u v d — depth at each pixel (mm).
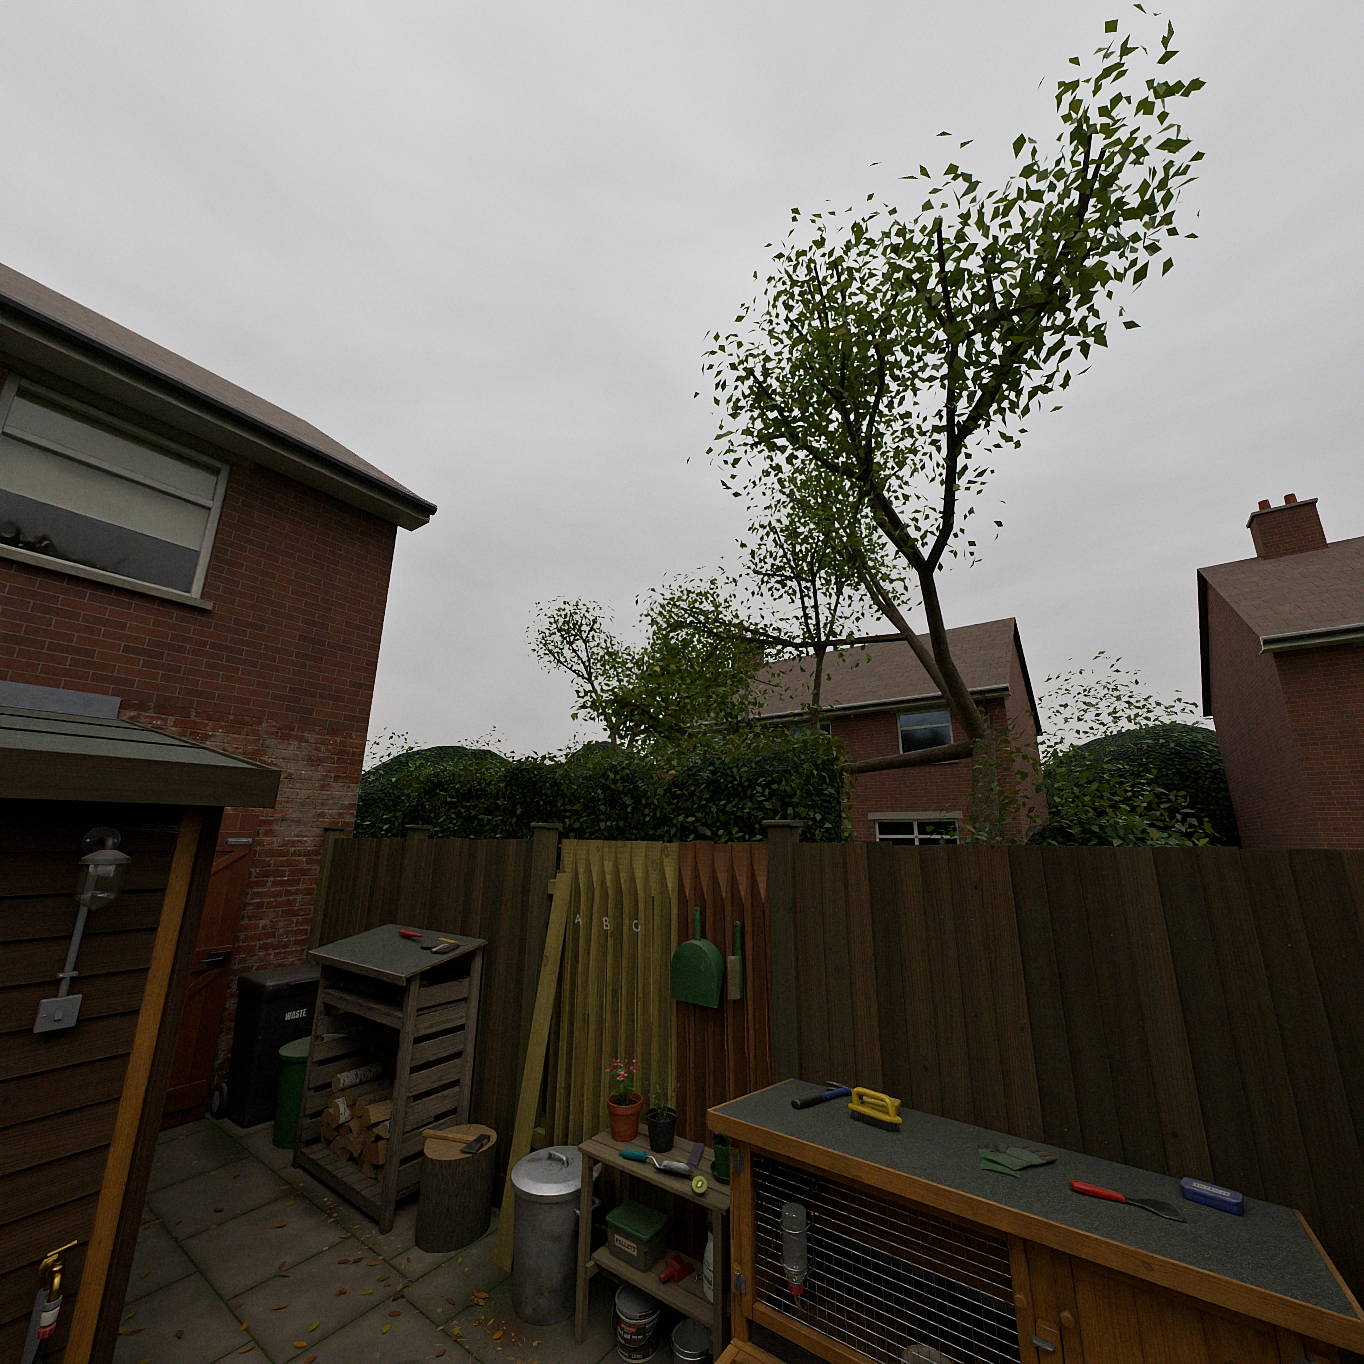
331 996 3419
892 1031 2060
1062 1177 1457
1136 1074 1670
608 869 2973
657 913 2739
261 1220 2827
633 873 2880
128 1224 1795
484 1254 2607
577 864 3111
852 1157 1460
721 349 4968
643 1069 2619
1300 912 1547
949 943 2011
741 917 2491
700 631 8235
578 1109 2779
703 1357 1962
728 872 2566
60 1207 1710
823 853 2343
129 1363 2060
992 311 3460
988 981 1920
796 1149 1536
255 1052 3769
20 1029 1688
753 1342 1561
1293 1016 1522
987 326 3633
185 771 1932
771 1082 2268
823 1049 2179
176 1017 1951
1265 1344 1048
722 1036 2429
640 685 7242
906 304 4211
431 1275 2480
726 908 2537
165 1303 2324
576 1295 2196
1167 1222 1265
